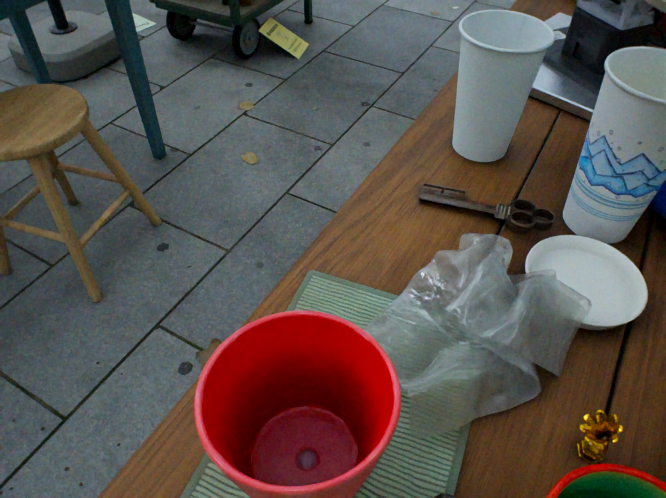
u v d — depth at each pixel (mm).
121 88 2182
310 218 1650
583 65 682
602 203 464
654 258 484
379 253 487
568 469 352
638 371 403
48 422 1184
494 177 563
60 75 2186
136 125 1996
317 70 2289
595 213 475
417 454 356
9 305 1410
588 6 658
